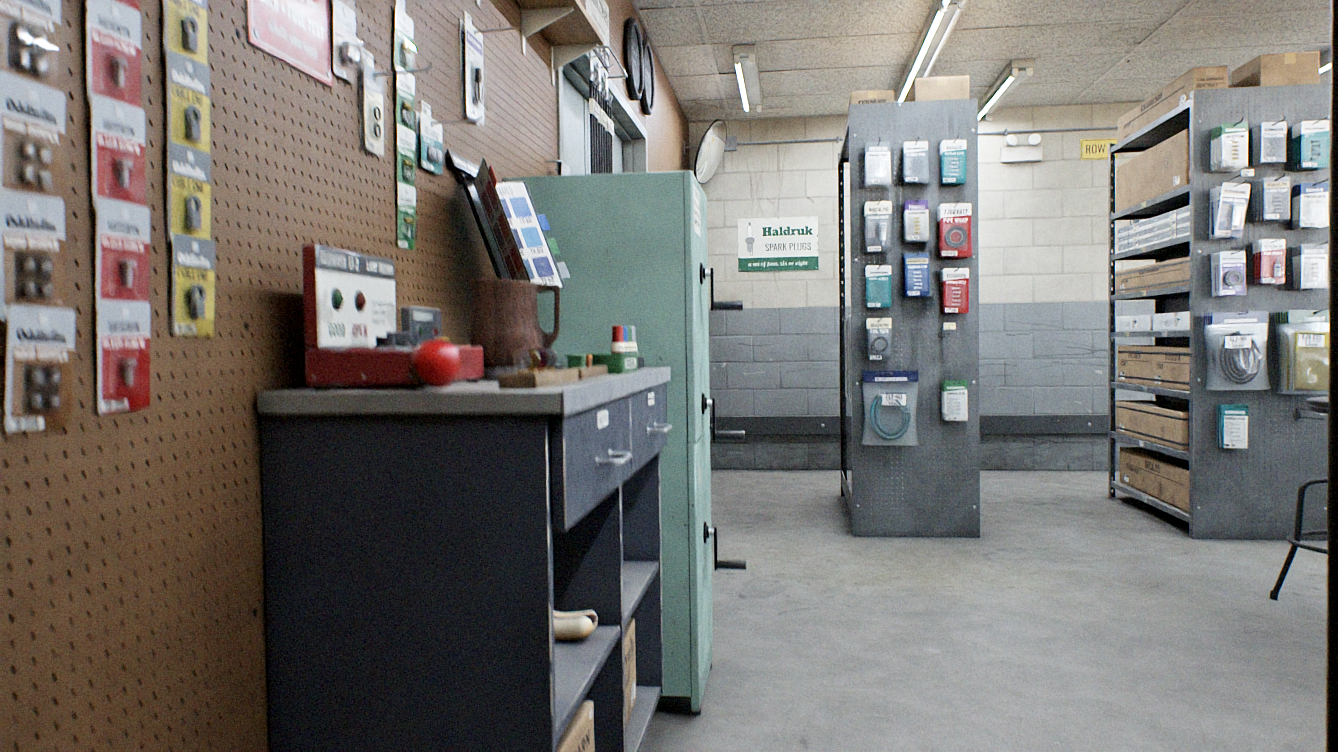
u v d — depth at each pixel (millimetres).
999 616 3337
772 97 6477
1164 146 4894
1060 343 6888
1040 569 4000
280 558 1361
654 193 2438
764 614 3405
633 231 2448
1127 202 5446
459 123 2203
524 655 1317
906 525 4692
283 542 1359
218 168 1273
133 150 1098
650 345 2452
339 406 1331
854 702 2569
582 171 4032
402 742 1345
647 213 2442
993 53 5563
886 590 3704
